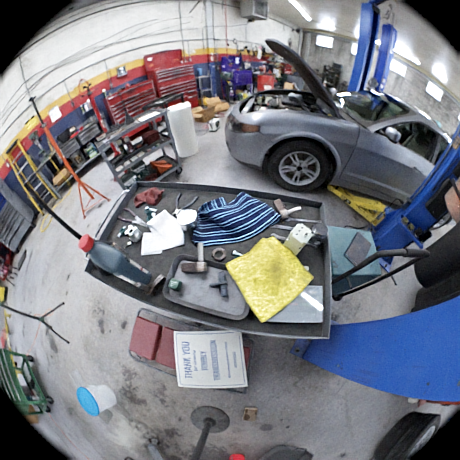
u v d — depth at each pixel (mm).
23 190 1225
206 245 491
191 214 488
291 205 577
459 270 182
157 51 1773
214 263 436
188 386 721
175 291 406
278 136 1217
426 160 800
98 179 2111
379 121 883
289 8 1427
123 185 1383
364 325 529
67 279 1157
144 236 496
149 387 737
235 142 1450
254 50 3331
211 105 3194
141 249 487
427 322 199
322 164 1341
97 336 901
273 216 525
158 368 844
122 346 900
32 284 1003
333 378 763
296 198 559
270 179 1874
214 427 569
